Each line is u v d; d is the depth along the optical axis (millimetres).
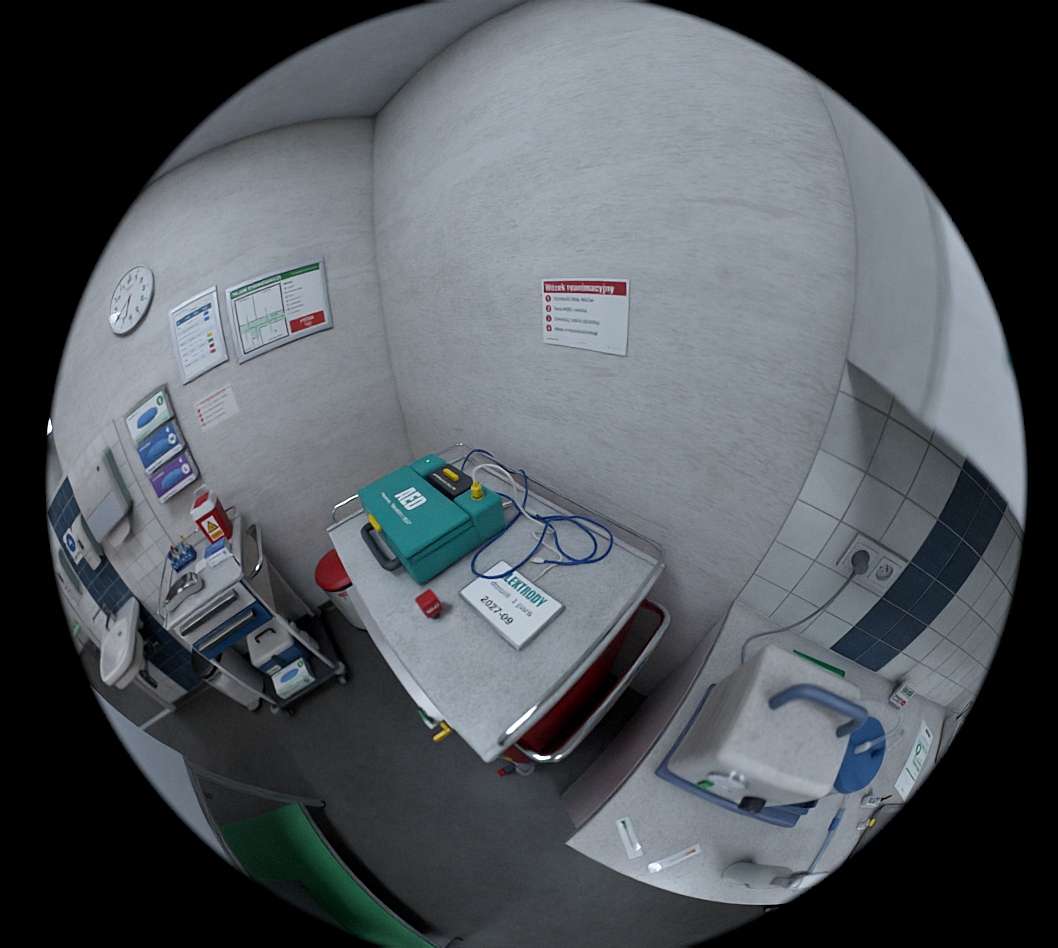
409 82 313
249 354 773
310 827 328
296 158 426
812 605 416
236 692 742
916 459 192
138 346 297
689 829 199
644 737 477
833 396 291
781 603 476
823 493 351
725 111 131
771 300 301
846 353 246
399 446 1538
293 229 654
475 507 615
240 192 344
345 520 724
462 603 538
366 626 549
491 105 327
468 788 781
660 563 528
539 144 364
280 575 1190
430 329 948
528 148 382
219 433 779
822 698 152
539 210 471
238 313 659
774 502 435
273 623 1031
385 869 334
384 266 984
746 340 362
